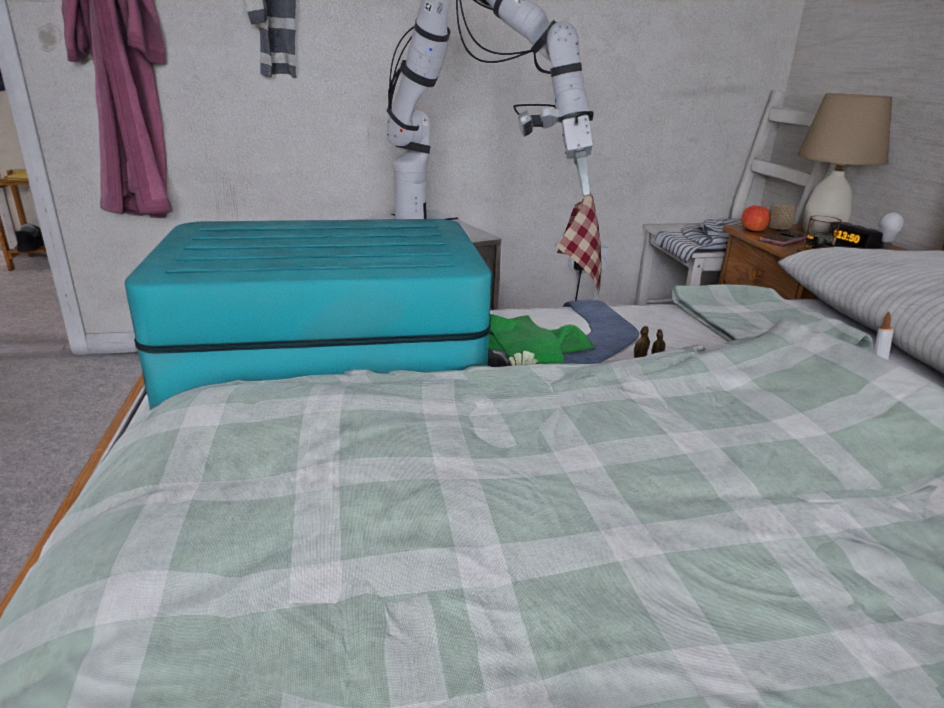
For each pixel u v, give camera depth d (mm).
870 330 1381
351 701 443
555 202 2420
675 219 2535
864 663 485
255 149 2162
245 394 792
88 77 1993
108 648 465
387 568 551
